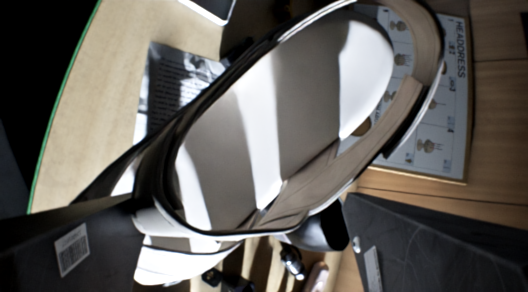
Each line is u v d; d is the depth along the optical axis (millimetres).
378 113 629
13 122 719
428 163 572
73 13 980
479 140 551
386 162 601
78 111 326
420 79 102
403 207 85
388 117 114
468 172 554
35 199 291
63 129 314
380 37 146
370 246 94
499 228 53
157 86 396
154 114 395
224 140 164
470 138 553
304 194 141
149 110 390
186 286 434
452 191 572
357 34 145
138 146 170
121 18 353
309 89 157
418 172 576
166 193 87
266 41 145
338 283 711
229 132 162
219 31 460
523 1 498
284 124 162
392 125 105
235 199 175
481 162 537
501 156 505
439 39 81
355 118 160
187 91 428
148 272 161
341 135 164
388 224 81
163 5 392
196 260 154
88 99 333
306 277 634
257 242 531
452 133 568
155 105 396
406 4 87
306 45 148
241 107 158
